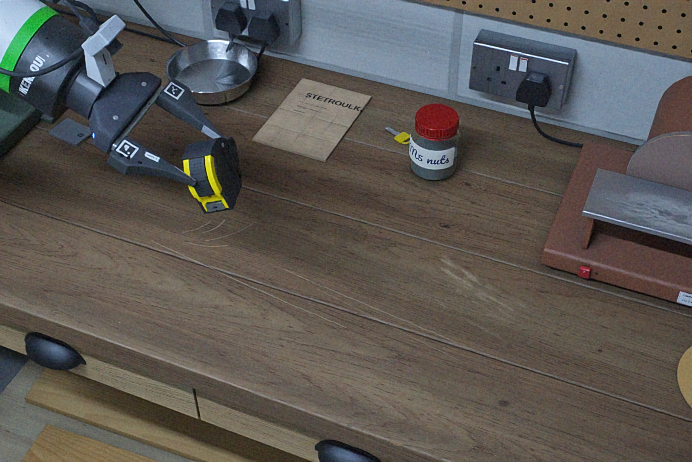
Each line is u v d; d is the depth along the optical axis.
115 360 1.305
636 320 1.215
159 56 1.645
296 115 1.518
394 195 1.386
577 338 1.194
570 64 1.383
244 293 1.251
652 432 1.095
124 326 1.212
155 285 1.262
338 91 1.563
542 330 1.204
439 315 1.222
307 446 1.250
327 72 1.608
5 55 0.991
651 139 1.183
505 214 1.357
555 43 1.411
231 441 1.886
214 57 1.616
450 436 1.092
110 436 1.917
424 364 1.166
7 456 1.885
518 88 1.412
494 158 1.445
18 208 1.371
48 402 1.955
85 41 0.977
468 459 1.070
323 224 1.344
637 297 1.243
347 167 1.432
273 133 1.485
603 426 1.101
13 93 1.029
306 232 1.332
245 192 1.393
